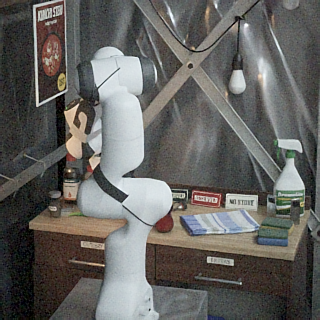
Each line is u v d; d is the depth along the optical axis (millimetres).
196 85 3451
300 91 3324
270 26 3310
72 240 2830
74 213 2915
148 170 4817
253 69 3365
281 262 2616
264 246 2646
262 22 3317
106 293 2258
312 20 3256
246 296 3104
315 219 3028
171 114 4707
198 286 3156
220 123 3451
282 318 3077
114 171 2188
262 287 2652
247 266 2654
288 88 3336
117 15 4691
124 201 2220
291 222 2758
